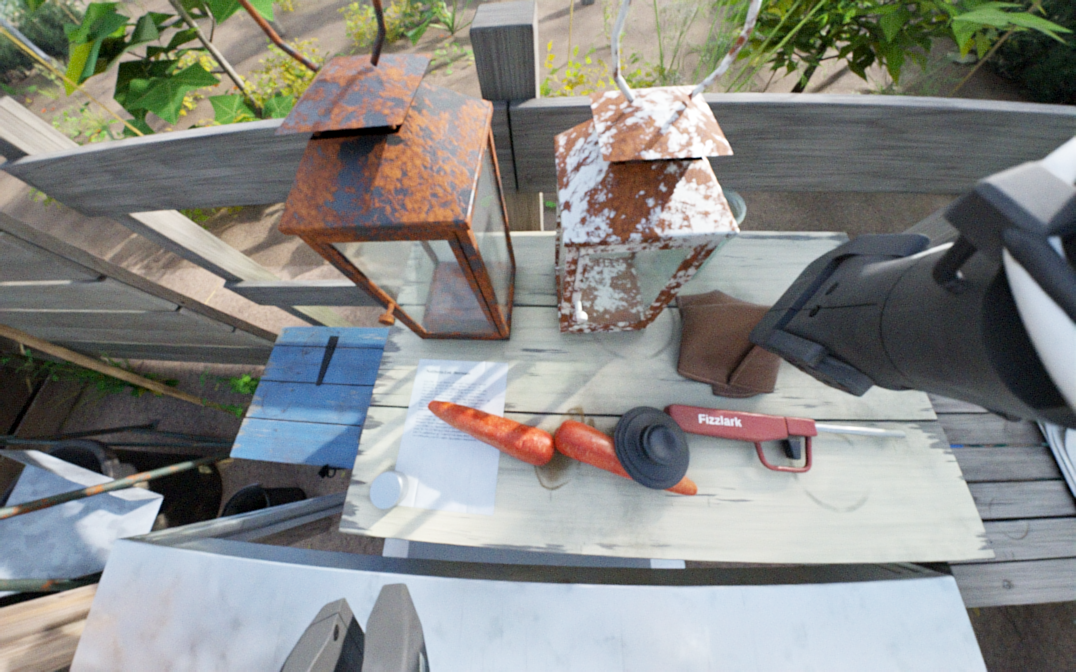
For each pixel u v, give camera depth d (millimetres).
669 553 263
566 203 201
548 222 1601
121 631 269
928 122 288
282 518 514
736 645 244
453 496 295
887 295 102
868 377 141
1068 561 282
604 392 331
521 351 359
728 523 270
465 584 278
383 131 207
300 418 762
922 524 255
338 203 165
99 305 685
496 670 248
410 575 285
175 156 367
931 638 231
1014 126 280
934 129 294
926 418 294
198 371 1352
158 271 1663
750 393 313
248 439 746
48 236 481
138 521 698
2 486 1047
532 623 262
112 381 1233
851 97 285
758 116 301
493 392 339
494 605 269
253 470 1141
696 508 277
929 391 98
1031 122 273
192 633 268
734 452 295
